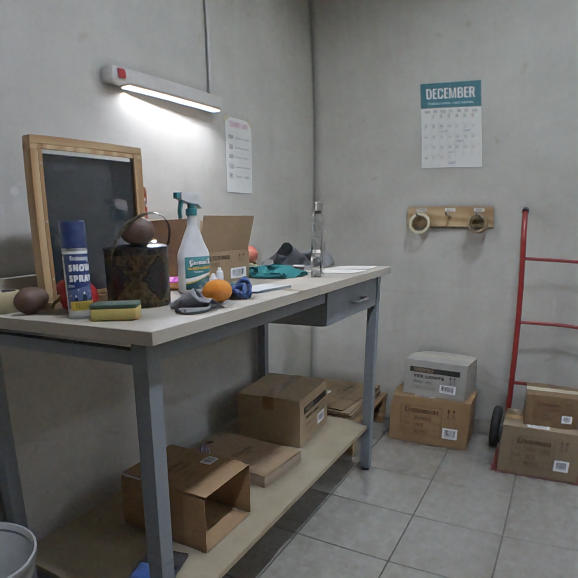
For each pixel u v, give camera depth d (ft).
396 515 6.352
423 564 5.378
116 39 4.987
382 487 7.053
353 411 8.123
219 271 4.714
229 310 3.616
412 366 8.301
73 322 3.353
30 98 4.303
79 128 4.803
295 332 9.381
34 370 4.743
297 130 8.473
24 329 3.613
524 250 7.049
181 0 5.685
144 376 3.155
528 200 7.368
